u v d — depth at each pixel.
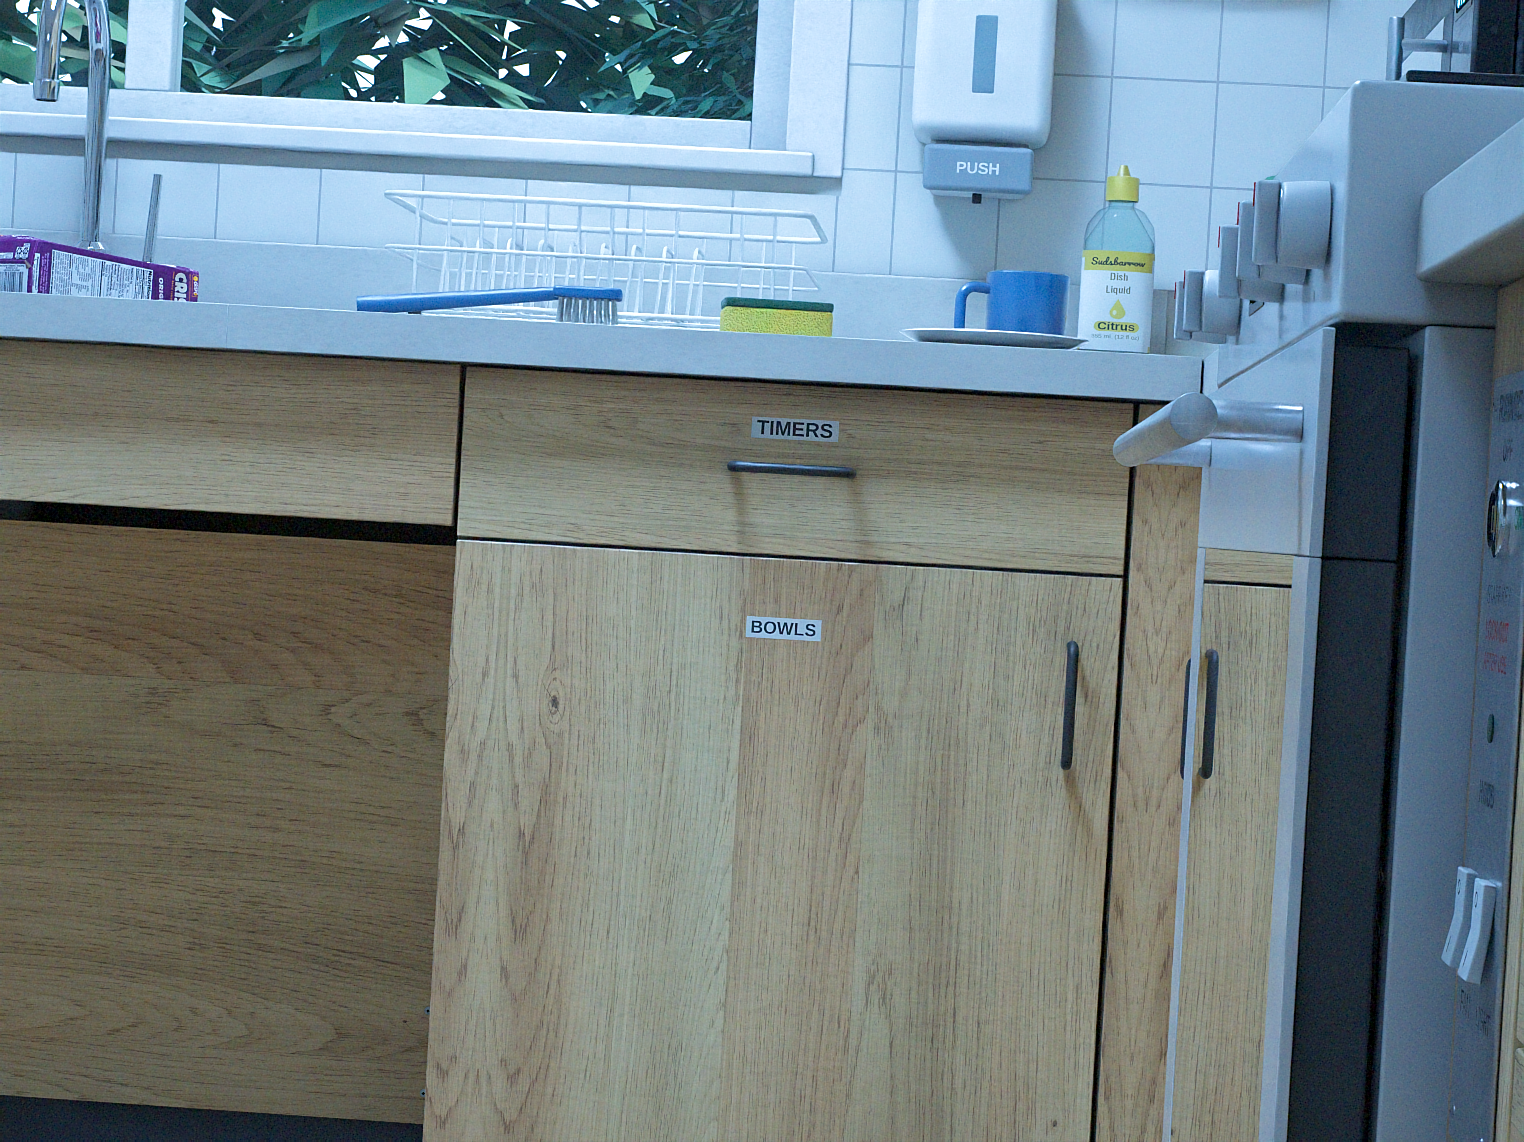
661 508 2.908
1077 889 2.890
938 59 3.388
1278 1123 1.471
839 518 2.899
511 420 2.916
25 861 3.252
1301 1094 1.482
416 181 3.519
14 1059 3.287
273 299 3.514
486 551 2.919
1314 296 1.565
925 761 2.897
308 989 3.268
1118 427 2.882
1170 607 2.881
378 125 3.626
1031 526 2.888
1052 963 2.892
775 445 2.901
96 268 3.161
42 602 3.155
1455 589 1.460
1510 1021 1.302
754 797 2.906
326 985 3.267
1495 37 2.407
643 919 2.914
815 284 3.268
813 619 2.901
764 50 3.599
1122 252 3.362
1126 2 3.469
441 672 3.147
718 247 3.499
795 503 2.901
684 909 2.912
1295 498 1.544
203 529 3.544
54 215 3.544
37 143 3.550
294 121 3.632
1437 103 1.458
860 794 2.901
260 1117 3.293
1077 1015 2.891
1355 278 1.461
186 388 2.934
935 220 3.485
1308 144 1.650
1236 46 3.462
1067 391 2.850
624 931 2.915
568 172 3.514
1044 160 3.477
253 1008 3.272
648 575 2.910
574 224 3.509
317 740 3.182
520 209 3.512
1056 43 3.474
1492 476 1.410
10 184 3.547
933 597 2.894
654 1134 2.916
